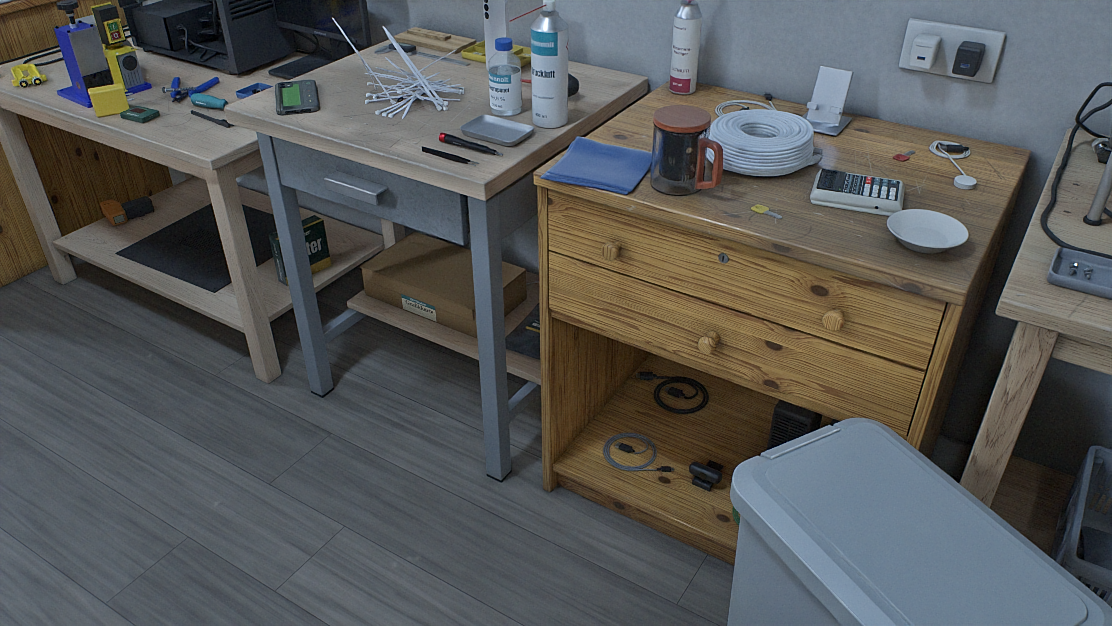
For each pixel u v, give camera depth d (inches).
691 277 54.91
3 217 98.30
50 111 80.80
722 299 54.44
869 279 47.86
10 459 77.66
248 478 75.57
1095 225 46.70
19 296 98.99
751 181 55.69
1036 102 58.14
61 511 72.63
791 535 40.28
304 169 68.23
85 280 101.64
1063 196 49.53
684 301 56.14
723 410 77.75
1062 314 40.11
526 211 65.25
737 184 55.36
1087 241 45.43
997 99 59.33
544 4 59.67
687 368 82.65
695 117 52.45
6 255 99.89
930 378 49.31
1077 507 56.15
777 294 52.08
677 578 66.69
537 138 62.32
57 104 80.85
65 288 100.28
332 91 70.08
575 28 74.37
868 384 51.72
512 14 77.12
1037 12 55.61
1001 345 67.67
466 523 71.28
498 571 67.34
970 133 61.33
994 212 52.14
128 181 110.06
